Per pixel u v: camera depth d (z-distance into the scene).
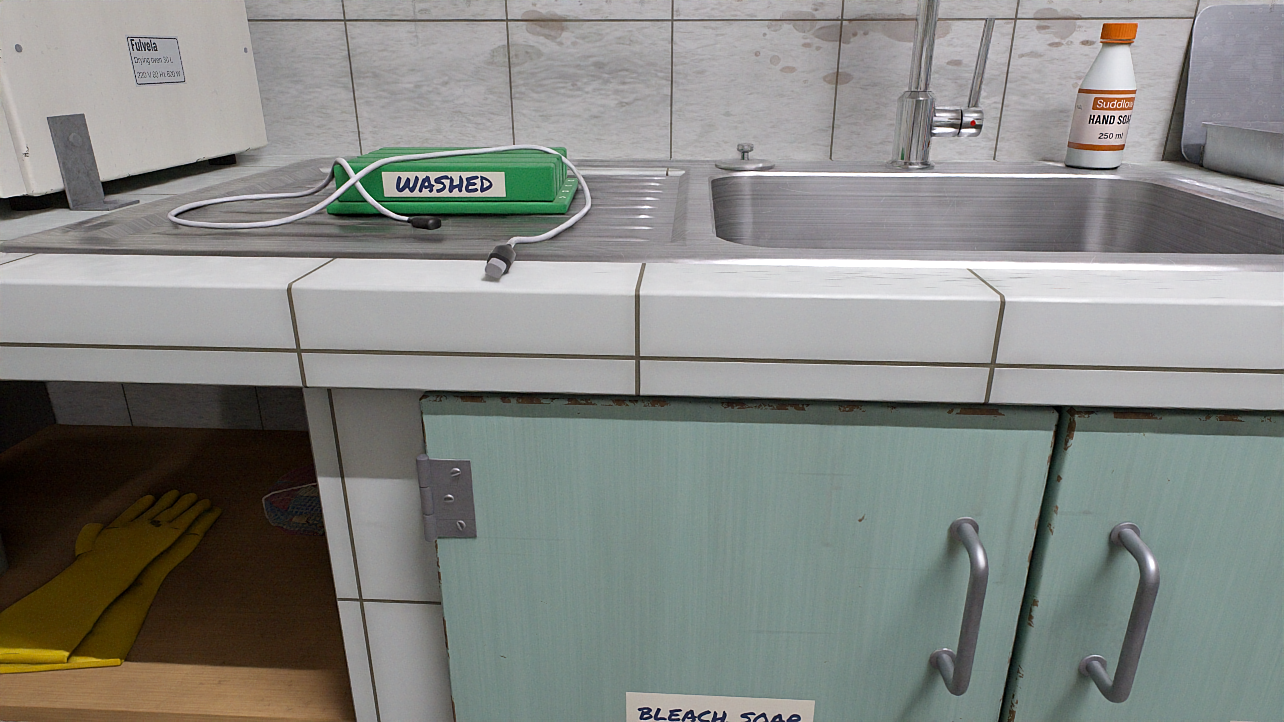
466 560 0.534
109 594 0.805
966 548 0.483
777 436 0.488
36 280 0.475
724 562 0.523
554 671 0.563
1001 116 0.986
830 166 0.930
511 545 0.528
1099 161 0.894
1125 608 0.517
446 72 1.007
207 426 1.208
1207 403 0.456
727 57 0.981
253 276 0.482
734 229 0.899
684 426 0.490
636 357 0.467
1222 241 0.720
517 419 0.495
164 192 0.769
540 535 0.524
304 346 0.477
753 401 0.486
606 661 0.557
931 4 0.849
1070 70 0.963
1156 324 0.442
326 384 0.485
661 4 0.964
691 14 0.966
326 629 0.778
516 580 0.537
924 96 0.875
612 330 0.462
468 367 0.476
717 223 0.880
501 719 0.581
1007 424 0.476
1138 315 0.441
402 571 0.567
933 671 0.543
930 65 0.873
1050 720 0.552
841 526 0.508
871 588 0.523
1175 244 0.788
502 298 0.459
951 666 0.525
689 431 0.491
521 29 0.984
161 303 0.473
